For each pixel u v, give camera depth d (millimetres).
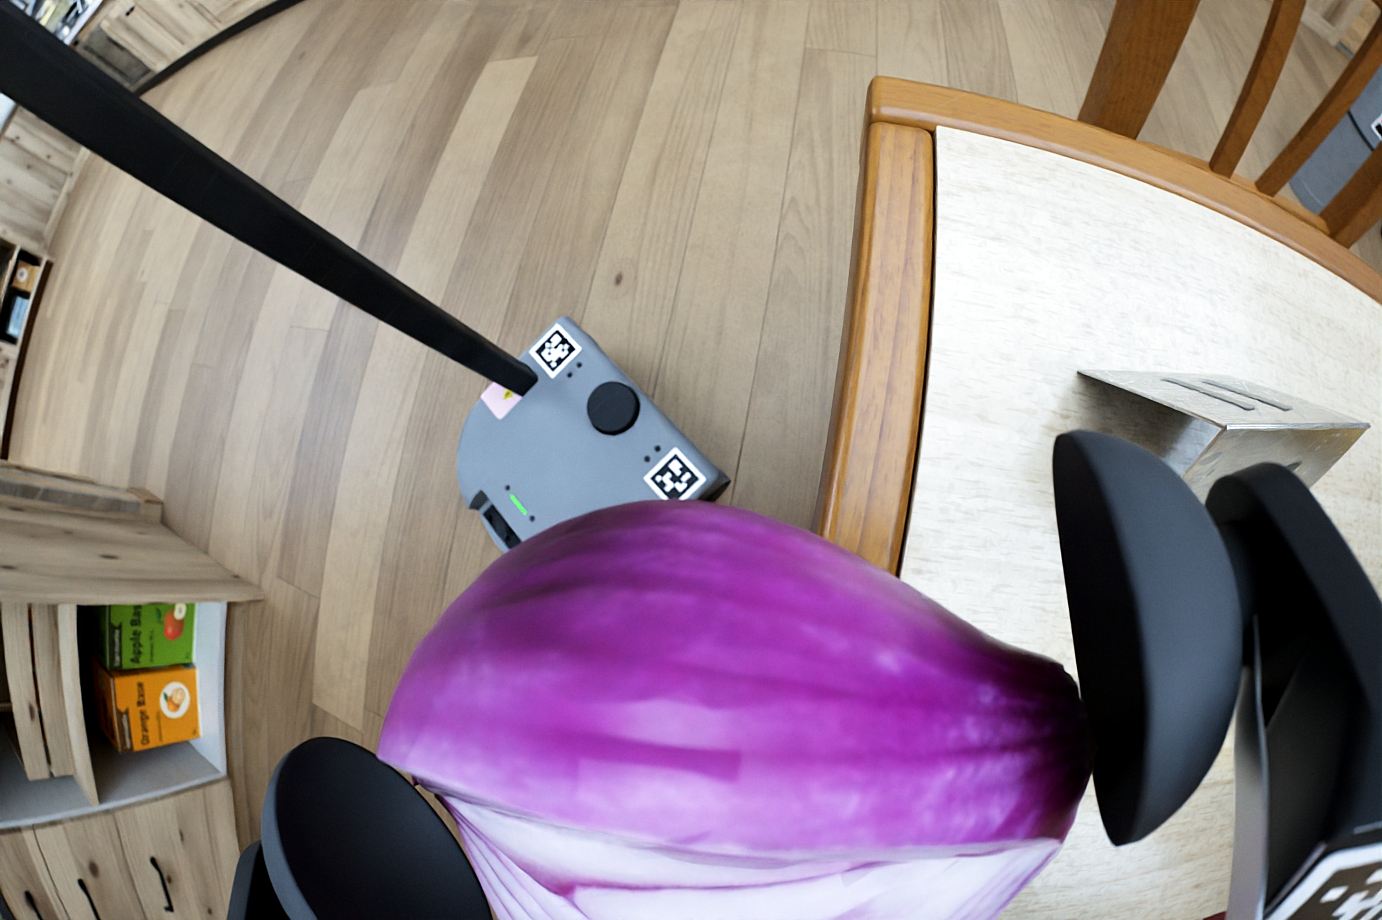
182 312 1267
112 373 1340
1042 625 115
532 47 1160
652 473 744
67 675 495
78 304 1568
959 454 127
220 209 275
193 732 837
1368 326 98
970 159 140
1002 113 141
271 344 1136
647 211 1002
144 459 1199
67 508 806
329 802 56
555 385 792
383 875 56
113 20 1195
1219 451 71
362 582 971
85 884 323
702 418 912
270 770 938
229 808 815
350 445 1030
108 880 390
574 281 1000
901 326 135
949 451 128
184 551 1020
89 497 881
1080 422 122
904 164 143
